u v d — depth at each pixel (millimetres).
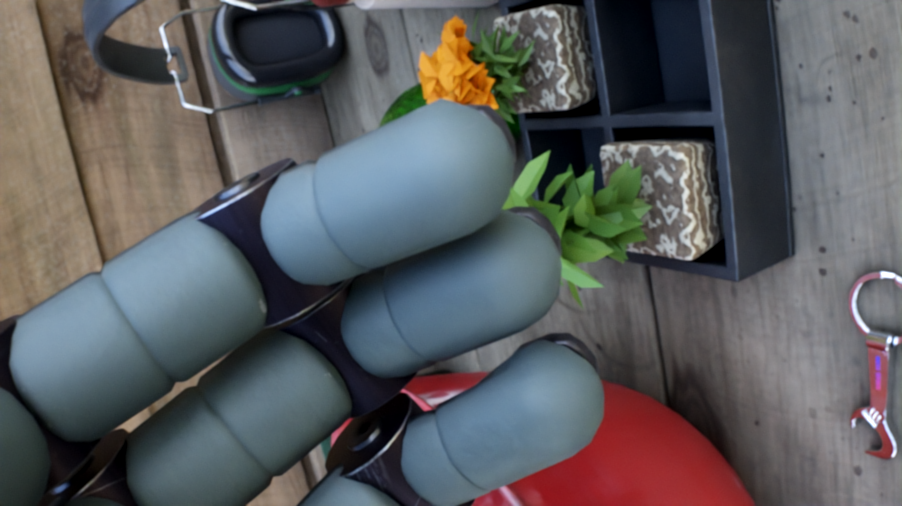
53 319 68
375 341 84
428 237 70
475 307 78
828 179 278
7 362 66
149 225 663
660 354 398
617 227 263
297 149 682
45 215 615
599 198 287
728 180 273
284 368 83
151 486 78
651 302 392
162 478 78
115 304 69
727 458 370
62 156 617
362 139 71
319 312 85
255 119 661
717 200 289
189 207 677
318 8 467
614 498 276
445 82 314
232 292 73
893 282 265
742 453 359
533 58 329
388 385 89
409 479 85
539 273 78
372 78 594
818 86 270
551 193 275
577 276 259
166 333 70
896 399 276
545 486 269
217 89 642
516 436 79
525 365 81
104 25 436
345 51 624
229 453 80
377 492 86
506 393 80
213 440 80
